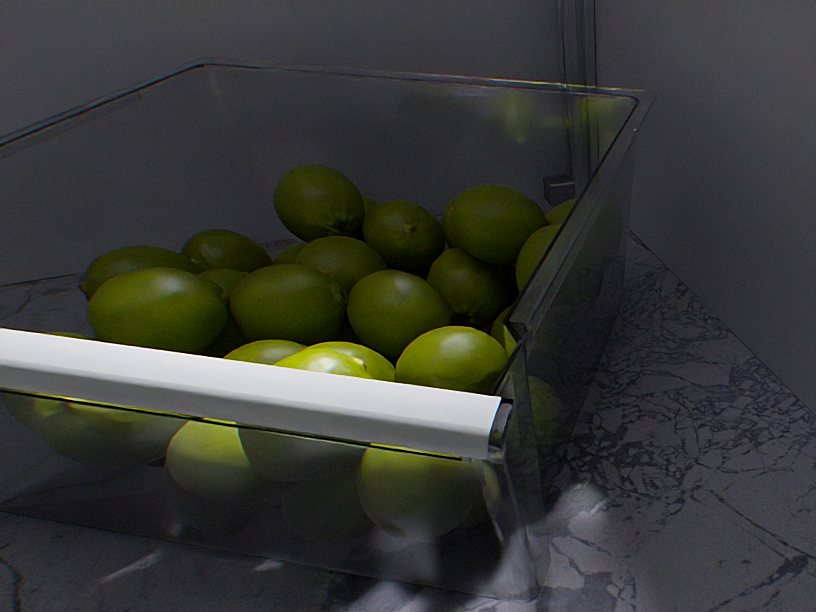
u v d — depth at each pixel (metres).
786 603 0.369
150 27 0.508
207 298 0.377
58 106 0.520
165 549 0.389
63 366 0.234
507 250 0.441
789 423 0.478
